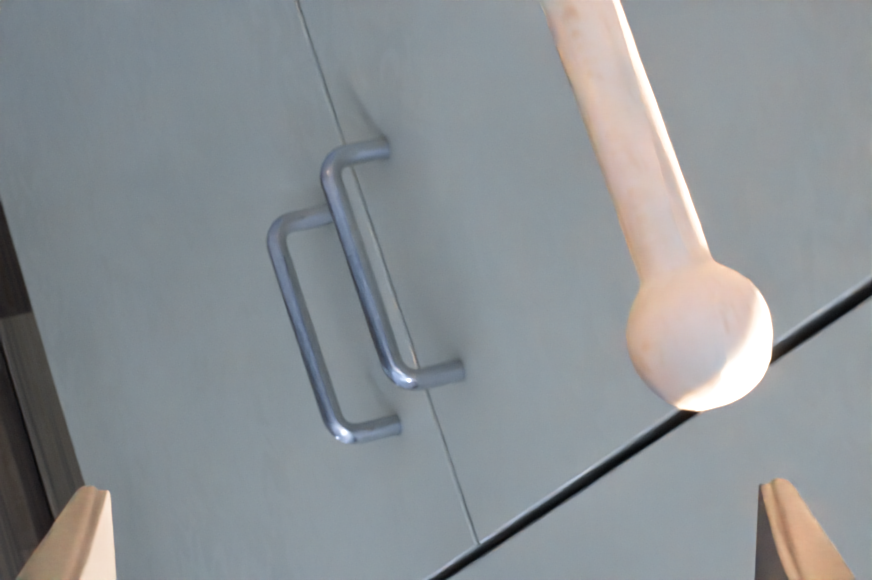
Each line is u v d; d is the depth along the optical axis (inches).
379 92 49.10
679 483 41.60
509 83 44.18
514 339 45.99
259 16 53.81
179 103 59.26
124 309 66.06
